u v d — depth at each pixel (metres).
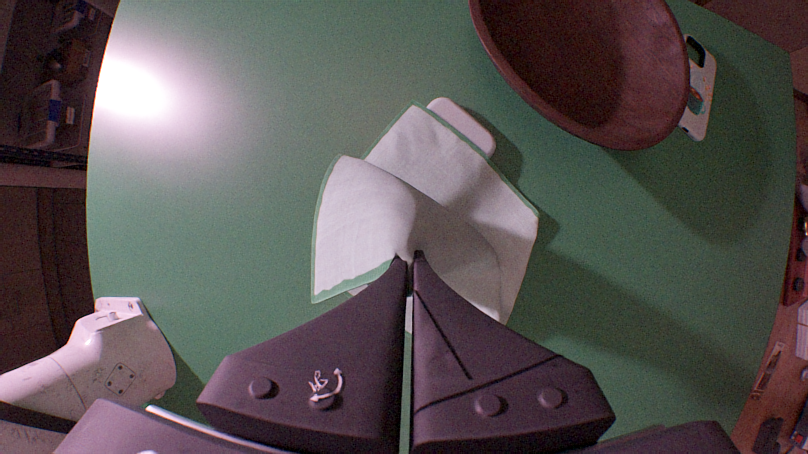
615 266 0.261
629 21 0.202
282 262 0.277
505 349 0.052
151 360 0.264
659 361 0.267
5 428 0.090
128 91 0.272
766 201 0.238
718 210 0.246
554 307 0.268
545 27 0.233
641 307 0.263
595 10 0.216
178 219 0.281
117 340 0.232
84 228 1.302
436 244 0.130
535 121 0.254
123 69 0.270
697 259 0.253
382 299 0.073
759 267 0.246
